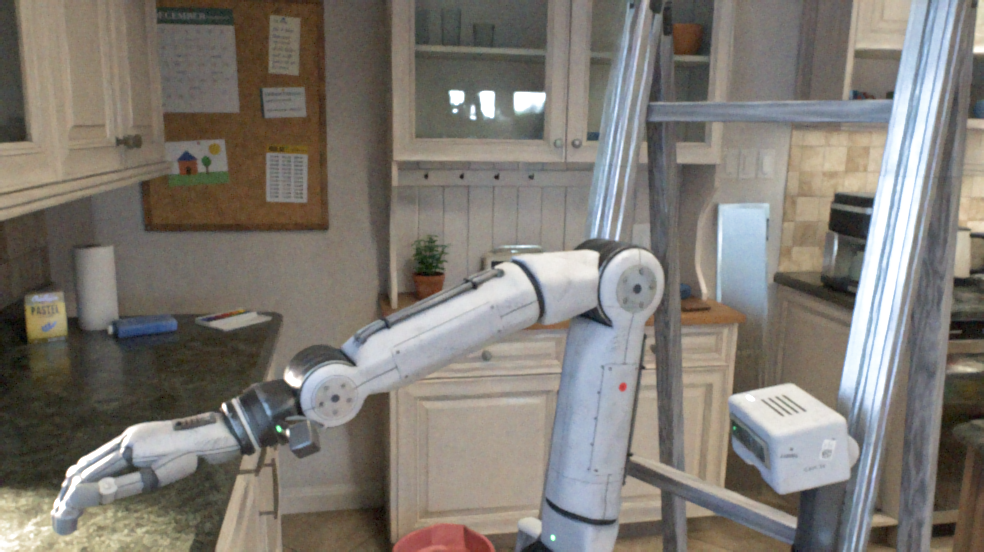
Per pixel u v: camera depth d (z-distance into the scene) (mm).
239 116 2558
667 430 1378
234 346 1905
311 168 2635
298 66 2562
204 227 2598
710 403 2614
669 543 1455
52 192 1258
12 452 1276
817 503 797
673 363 1332
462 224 2771
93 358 1787
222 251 2642
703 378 2592
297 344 2755
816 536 803
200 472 1216
